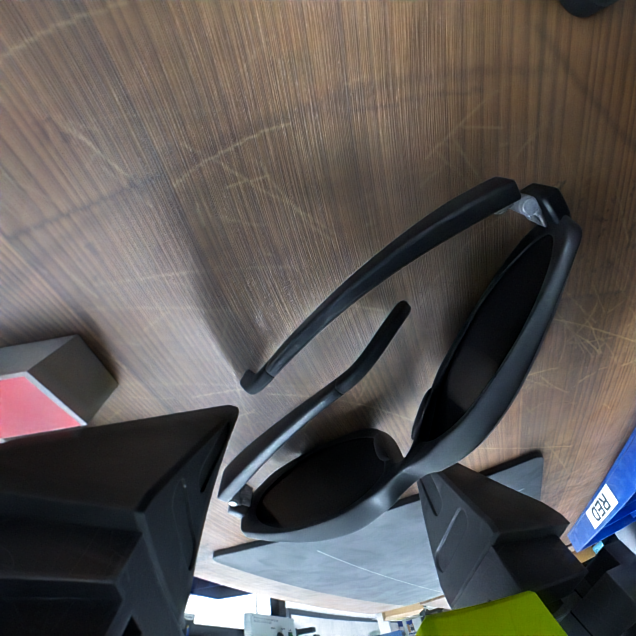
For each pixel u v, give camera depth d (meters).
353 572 0.194
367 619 4.859
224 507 0.091
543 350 0.117
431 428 0.083
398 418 0.108
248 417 0.074
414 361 0.094
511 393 0.059
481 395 0.061
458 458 0.067
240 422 0.073
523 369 0.058
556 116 0.056
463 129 0.052
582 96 0.054
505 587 0.052
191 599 1.590
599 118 0.060
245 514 0.069
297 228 0.050
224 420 0.051
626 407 0.189
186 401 0.057
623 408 0.188
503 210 0.051
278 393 0.075
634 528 0.813
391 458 0.079
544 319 0.054
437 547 0.074
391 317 0.071
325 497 0.080
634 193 0.082
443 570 0.070
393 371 0.092
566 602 0.070
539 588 0.051
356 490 0.080
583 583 0.075
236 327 0.056
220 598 0.979
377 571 0.211
